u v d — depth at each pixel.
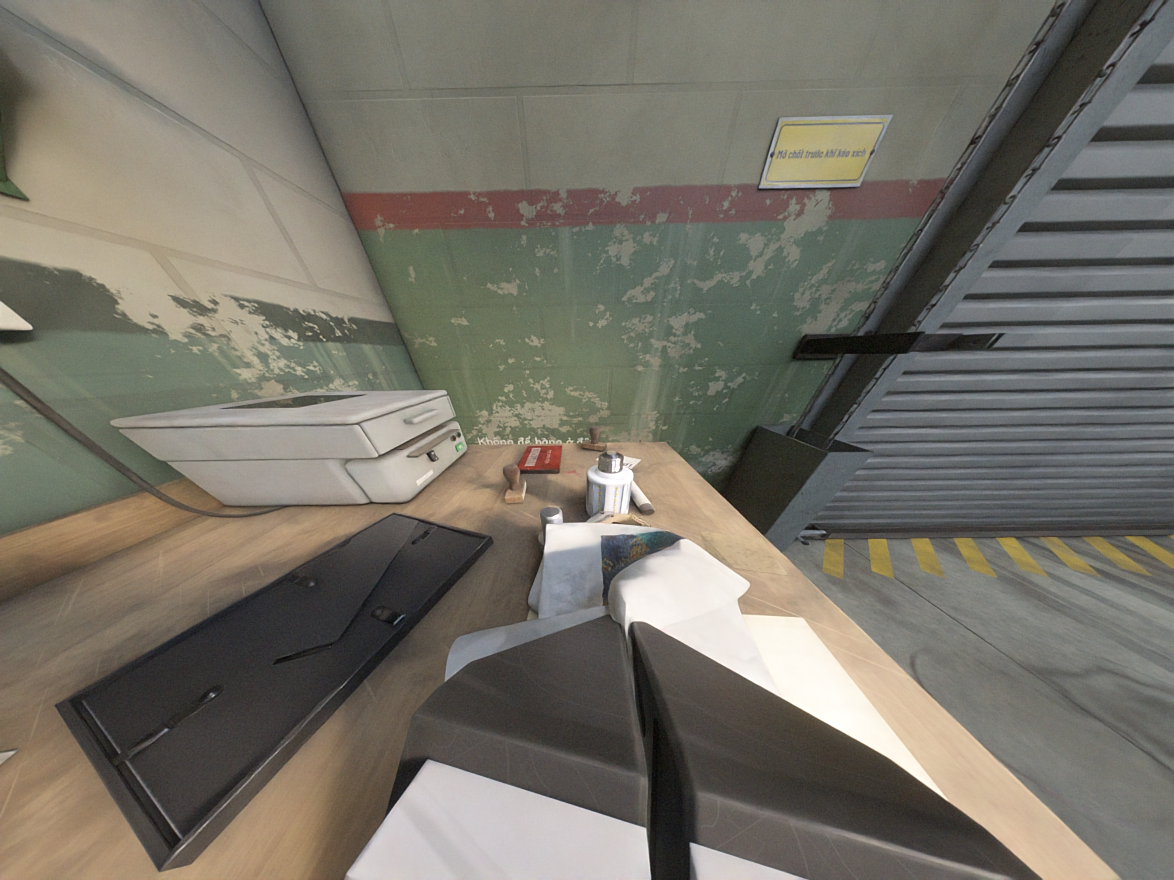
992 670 0.655
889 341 0.488
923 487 0.956
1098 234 0.510
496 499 0.318
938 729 0.120
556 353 0.692
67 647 0.160
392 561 0.211
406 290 0.600
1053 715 0.573
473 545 0.230
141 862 0.091
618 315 0.635
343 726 0.124
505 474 0.292
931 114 0.440
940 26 0.388
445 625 0.170
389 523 0.257
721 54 0.402
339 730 0.123
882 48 0.399
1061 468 0.908
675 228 0.532
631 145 0.461
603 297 0.610
